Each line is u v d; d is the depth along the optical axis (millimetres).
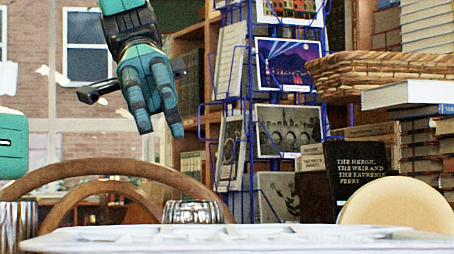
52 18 10478
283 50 2641
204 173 3910
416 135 1717
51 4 10485
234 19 2784
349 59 2025
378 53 2028
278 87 2612
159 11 10643
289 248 688
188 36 4142
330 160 1990
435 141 1670
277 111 2625
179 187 1570
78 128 10457
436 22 2455
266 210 2582
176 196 4154
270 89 2601
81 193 1520
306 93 2675
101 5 1478
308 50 2674
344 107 3241
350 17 3005
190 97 4061
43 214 10210
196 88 4004
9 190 1478
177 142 4169
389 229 958
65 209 1507
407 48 2562
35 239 767
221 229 1033
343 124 3236
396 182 1094
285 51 2643
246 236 953
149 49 1375
